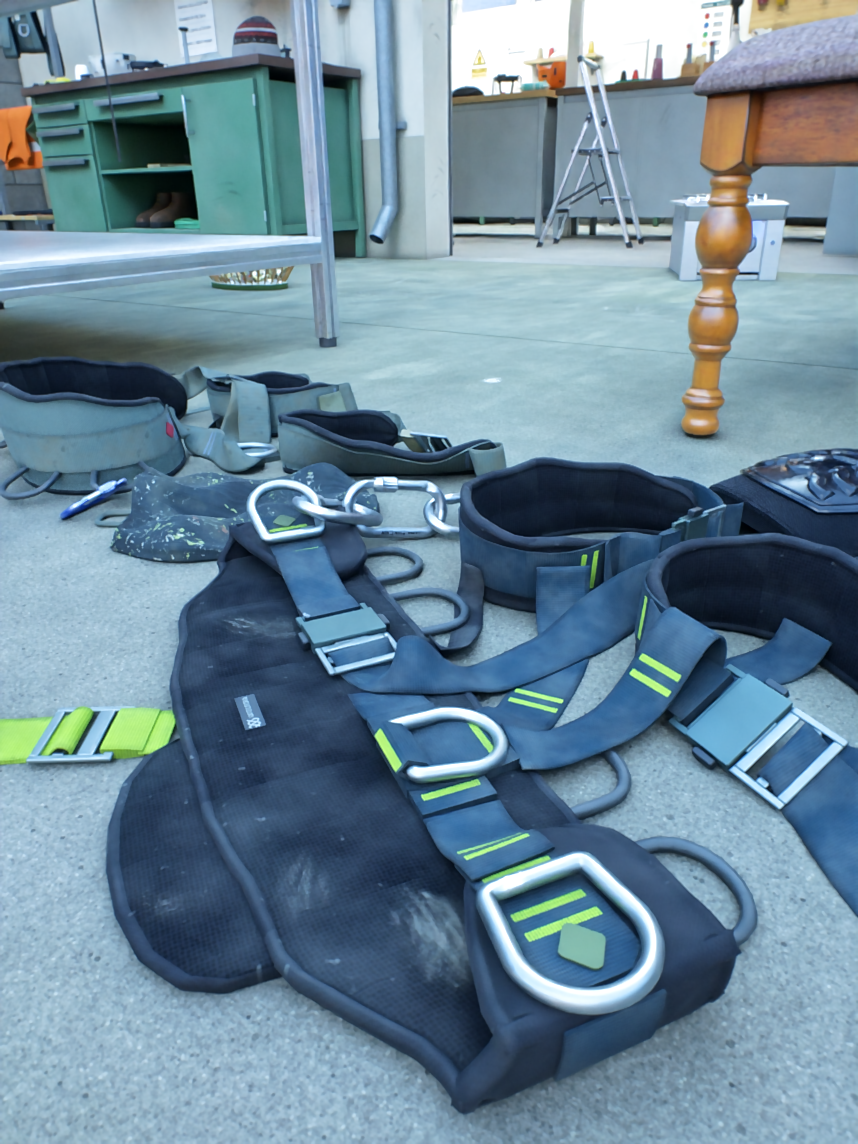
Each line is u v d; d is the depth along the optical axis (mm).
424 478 979
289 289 2916
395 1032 321
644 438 1117
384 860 401
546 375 1503
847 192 3655
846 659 557
